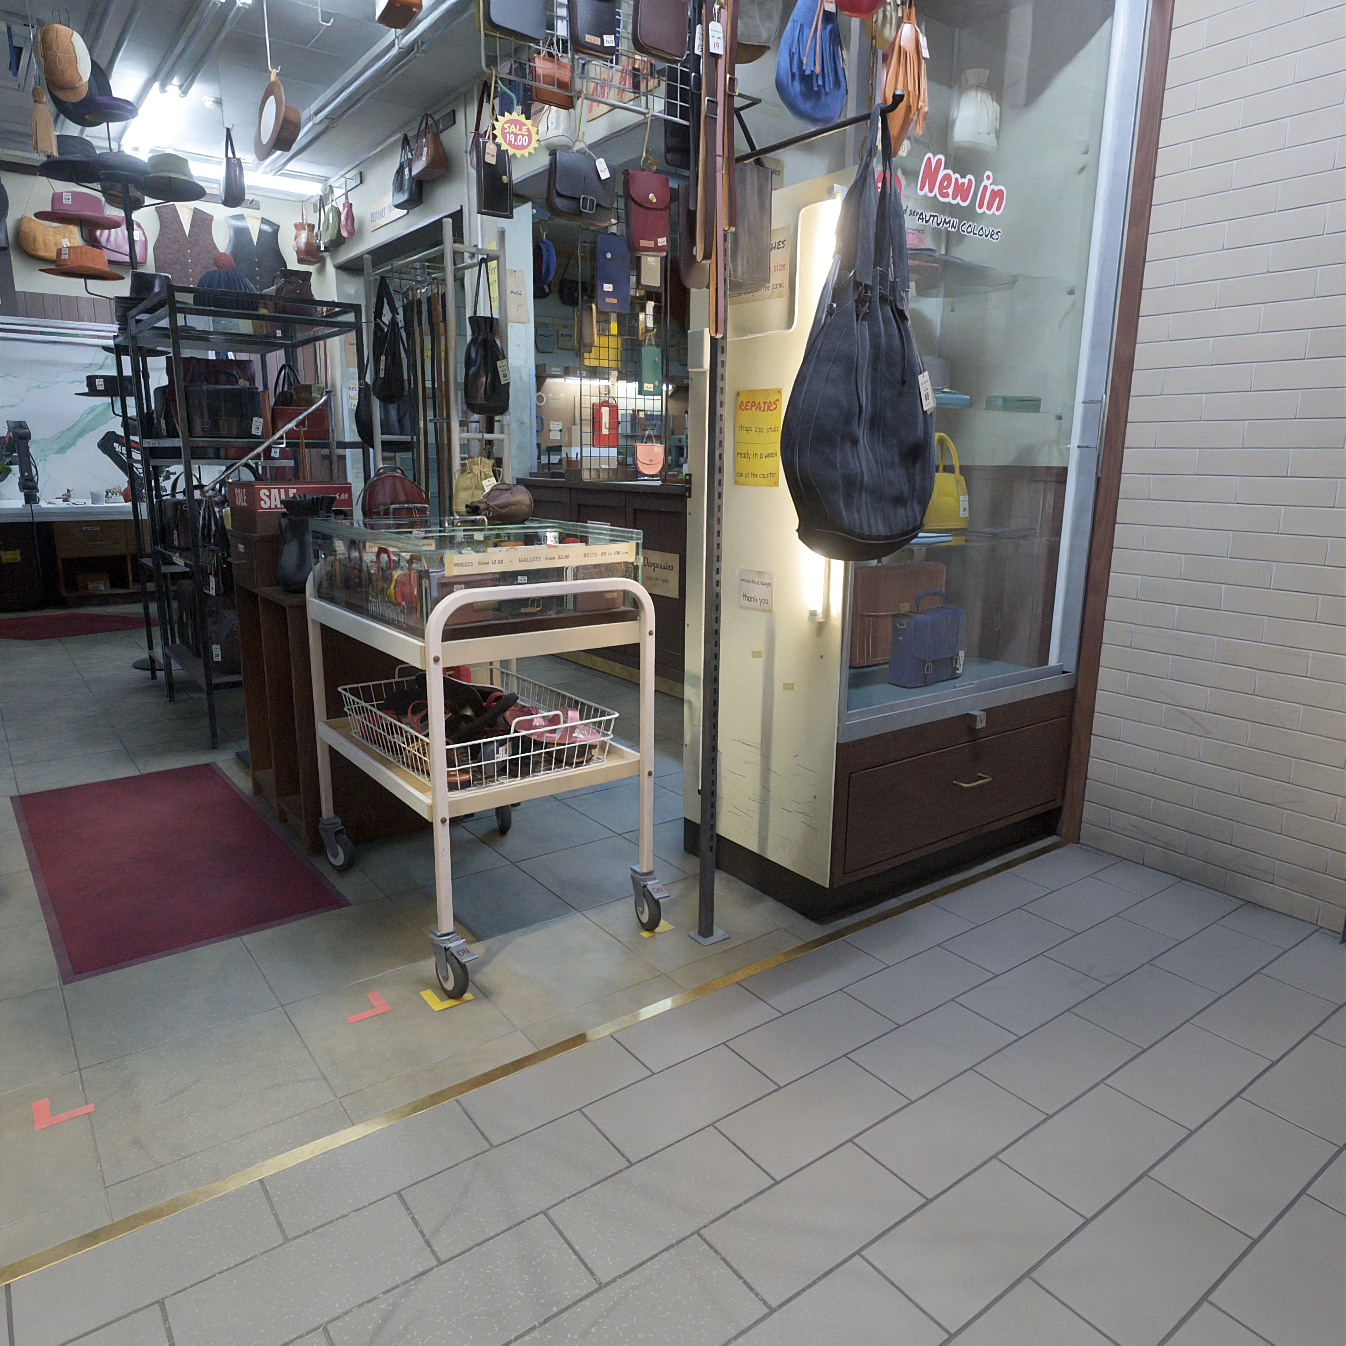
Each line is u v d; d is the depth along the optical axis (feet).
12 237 20.195
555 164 5.095
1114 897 7.603
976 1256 4.157
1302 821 7.163
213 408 10.562
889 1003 6.082
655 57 5.238
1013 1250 4.191
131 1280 3.985
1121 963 6.603
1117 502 7.989
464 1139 4.829
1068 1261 4.137
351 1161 4.669
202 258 22.066
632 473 7.695
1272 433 7.006
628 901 7.434
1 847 8.298
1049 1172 4.653
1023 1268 4.098
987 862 8.236
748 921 7.136
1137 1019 5.941
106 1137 4.812
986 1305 3.919
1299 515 6.931
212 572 9.683
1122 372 7.782
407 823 8.712
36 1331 3.749
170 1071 5.330
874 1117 5.027
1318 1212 4.426
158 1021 5.796
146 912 7.126
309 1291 3.943
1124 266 7.665
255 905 7.257
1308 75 6.559
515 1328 3.788
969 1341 3.756
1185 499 7.557
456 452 8.374
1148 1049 5.649
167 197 14.335
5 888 7.525
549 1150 4.761
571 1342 3.732
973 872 8.033
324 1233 4.237
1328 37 6.443
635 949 6.710
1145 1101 5.179
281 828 8.795
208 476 19.623
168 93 16.262
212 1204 4.393
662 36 5.173
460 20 13.087
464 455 27.016
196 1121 4.935
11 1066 5.357
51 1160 4.653
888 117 5.319
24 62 15.104
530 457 17.032
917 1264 4.112
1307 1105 5.163
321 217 22.603
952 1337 3.779
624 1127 4.929
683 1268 4.079
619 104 5.281
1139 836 8.205
